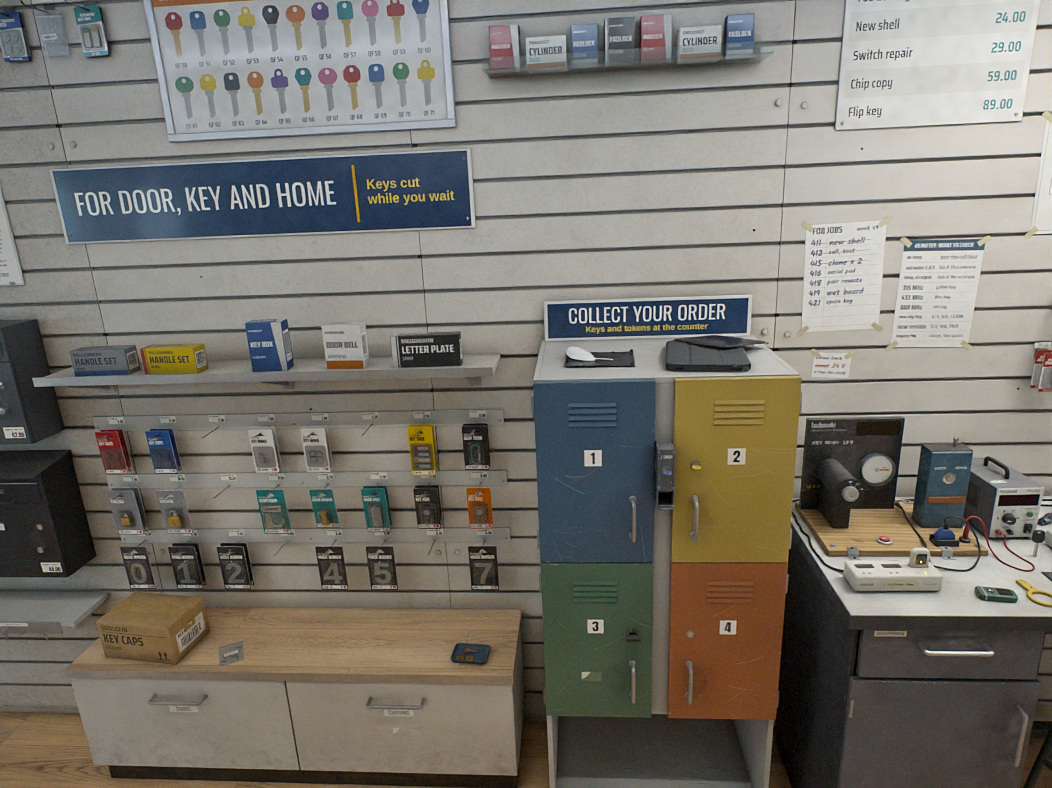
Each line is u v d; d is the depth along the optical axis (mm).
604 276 1915
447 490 2143
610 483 1601
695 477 1581
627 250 1891
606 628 1716
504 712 1983
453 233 1911
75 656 2440
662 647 1741
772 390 1508
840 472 1806
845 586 1605
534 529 2161
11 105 1897
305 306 2003
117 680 2053
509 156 1840
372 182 1878
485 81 1791
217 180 1907
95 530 2280
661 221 1861
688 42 1665
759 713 1757
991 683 1540
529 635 2277
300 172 1884
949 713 1571
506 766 2040
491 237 1906
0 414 2023
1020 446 1970
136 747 2124
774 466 1559
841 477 1781
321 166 1876
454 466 2118
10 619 2212
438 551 2204
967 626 1484
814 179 1802
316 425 2107
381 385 2057
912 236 1827
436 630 2156
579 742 2161
